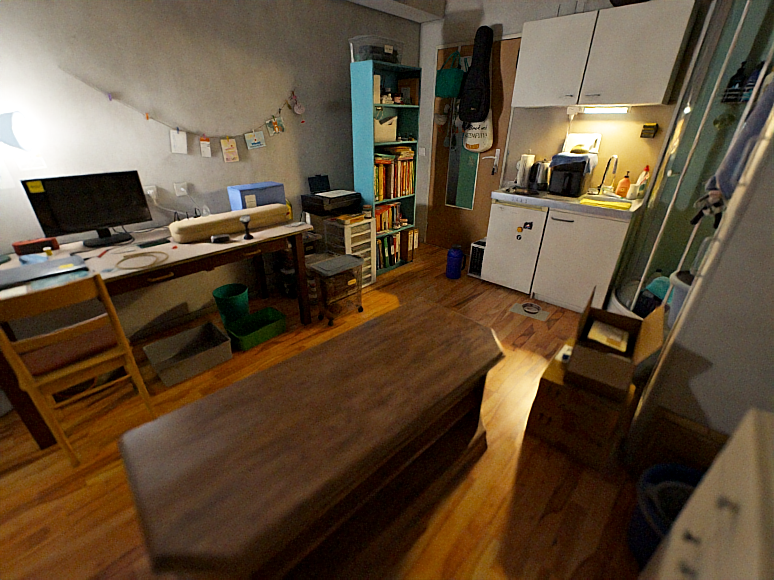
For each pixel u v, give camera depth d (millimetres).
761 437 698
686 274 1805
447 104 3389
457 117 3284
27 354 1447
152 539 744
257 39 2349
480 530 1282
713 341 1179
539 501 1381
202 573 708
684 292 1659
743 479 659
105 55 1833
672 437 1332
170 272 1729
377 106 2755
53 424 1409
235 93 2353
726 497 641
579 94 2480
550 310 2764
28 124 1660
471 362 1284
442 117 3378
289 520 790
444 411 1322
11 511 1338
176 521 774
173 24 1999
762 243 1024
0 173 1692
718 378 1204
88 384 1915
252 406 1084
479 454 1553
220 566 713
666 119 2408
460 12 3097
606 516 1330
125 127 1985
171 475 873
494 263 3046
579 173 2562
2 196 1721
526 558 1201
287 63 2548
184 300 2534
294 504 809
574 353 1398
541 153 3020
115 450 1585
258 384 1173
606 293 2525
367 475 1087
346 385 1171
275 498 822
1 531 1273
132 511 1339
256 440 969
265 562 968
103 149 1944
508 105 3073
